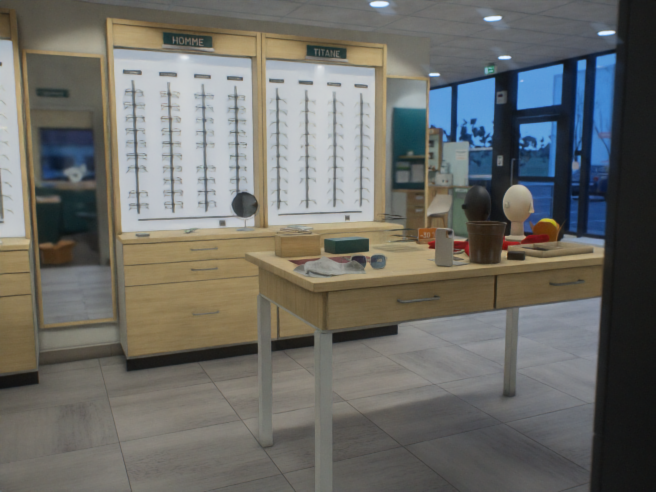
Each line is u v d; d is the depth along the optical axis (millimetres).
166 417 3077
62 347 3943
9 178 3670
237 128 4209
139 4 5937
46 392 3423
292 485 2418
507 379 3342
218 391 3432
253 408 3189
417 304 2196
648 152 754
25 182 3594
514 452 2692
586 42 7813
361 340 4432
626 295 795
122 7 3853
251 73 4224
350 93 4561
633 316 787
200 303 3857
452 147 11598
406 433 2886
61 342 3937
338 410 3161
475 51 8408
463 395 3363
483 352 4139
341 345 4309
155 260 3706
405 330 4699
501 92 10213
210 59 4092
